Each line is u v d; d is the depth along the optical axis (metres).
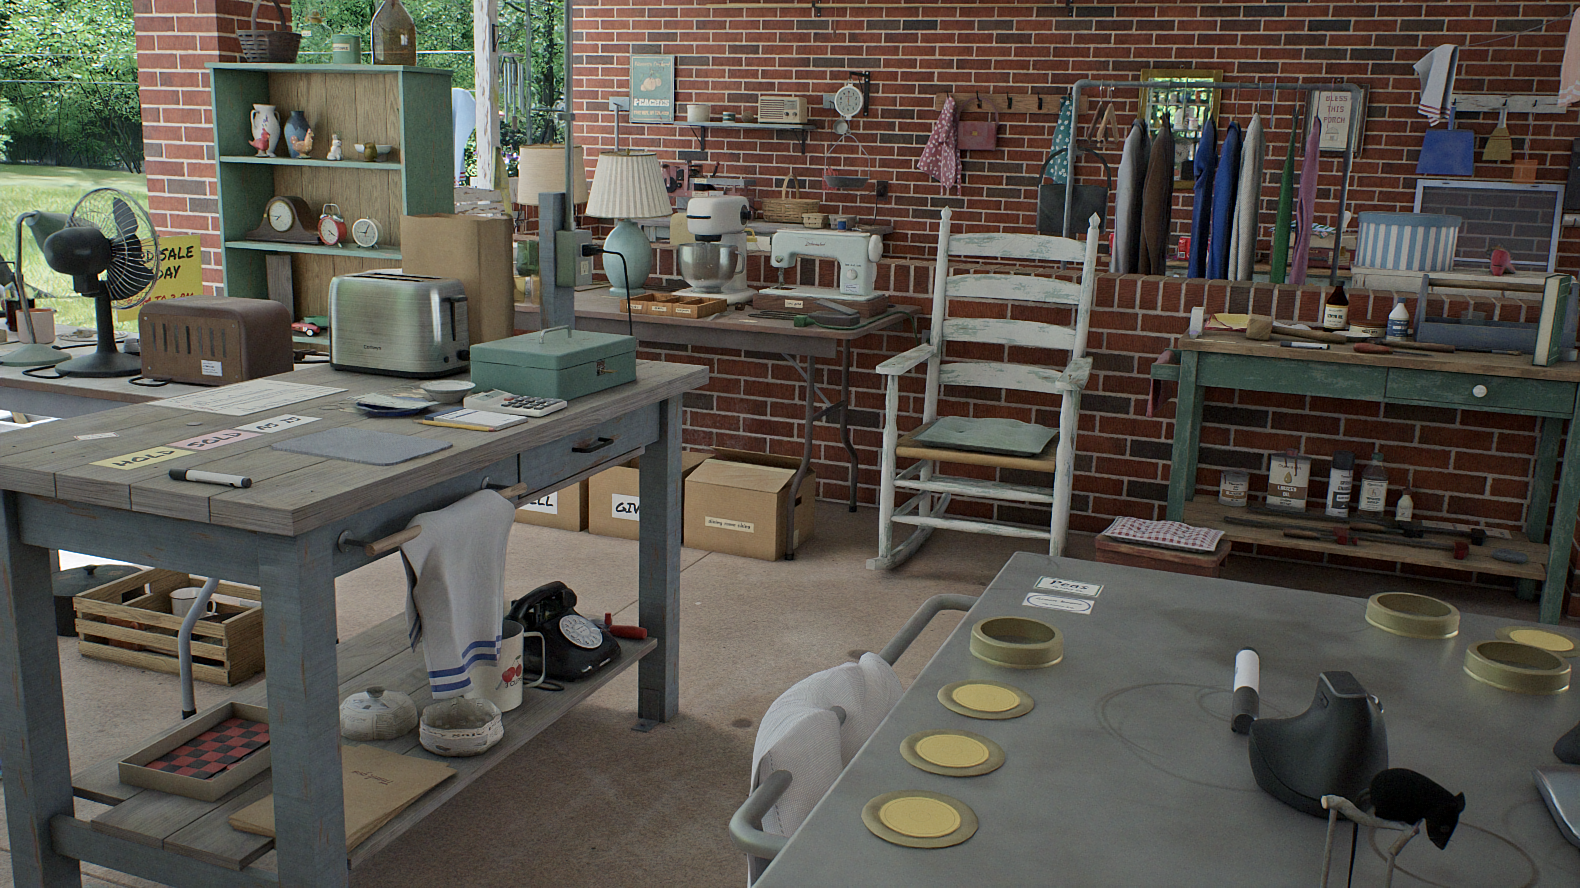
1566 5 6.452
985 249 4.313
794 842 0.772
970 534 4.554
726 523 4.234
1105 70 7.274
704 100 8.147
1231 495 4.241
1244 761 0.892
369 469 1.970
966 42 7.512
